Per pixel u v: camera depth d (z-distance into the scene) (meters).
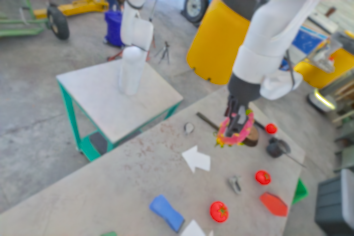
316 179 2.195
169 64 2.497
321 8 5.213
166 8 3.823
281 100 3.214
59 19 1.733
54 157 1.222
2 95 1.344
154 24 3.113
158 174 0.590
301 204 1.842
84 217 0.445
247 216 0.622
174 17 3.682
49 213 0.424
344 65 3.852
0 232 0.375
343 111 3.805
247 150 0.834
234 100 0.350
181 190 0.587
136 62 0.615
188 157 0.678
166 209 0.491
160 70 2.335
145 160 0.603
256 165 0.795
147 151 0.627
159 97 0.823
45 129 1.313
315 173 2.263
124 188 0.523
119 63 0.862
